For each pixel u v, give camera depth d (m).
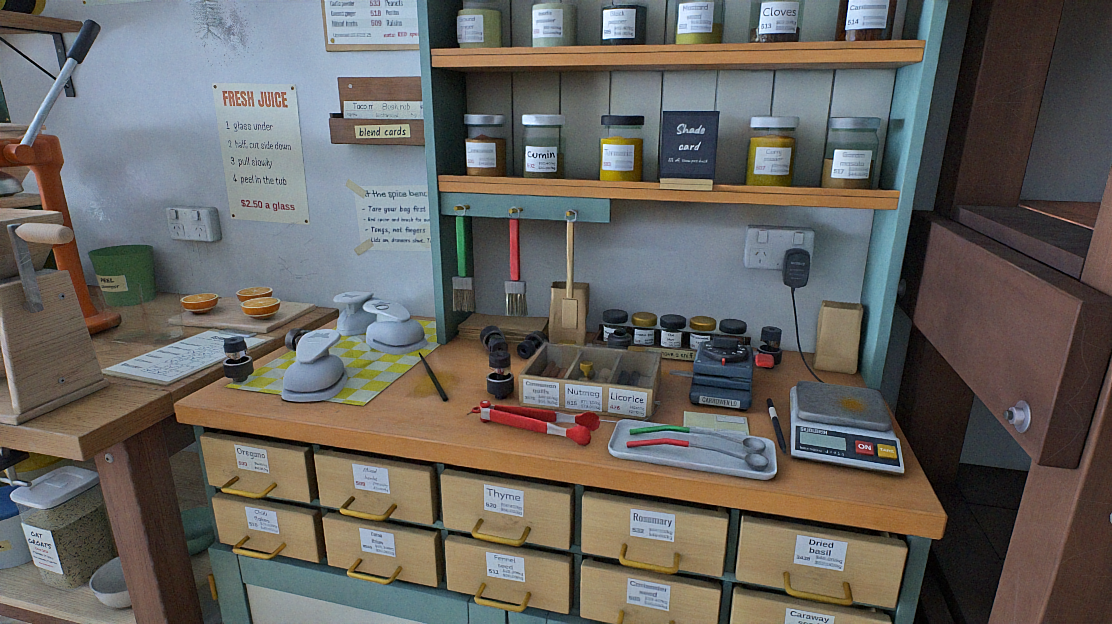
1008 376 0.654
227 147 1.375
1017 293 0.650
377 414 0.924
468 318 1.265
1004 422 0.654
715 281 1.191
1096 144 0.976
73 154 1.491
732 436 0.851
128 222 1.509
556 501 0.836
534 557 0.876
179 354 1.133
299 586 1.012
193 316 1.312
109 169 1.477
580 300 1.166
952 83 1.000
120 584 1.181
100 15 1.360
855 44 0.885
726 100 1.079
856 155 0.946
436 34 1.058
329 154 1.319
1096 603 0.602
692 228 1.172
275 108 1.317
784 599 0.801
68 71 1.151
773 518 0.828
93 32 1.179
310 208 1.369
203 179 1.418
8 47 1.447
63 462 1.402
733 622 0.822
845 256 1.118
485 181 1.085
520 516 0.858
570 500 0.833
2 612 1.183
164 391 0.994
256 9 1.264
